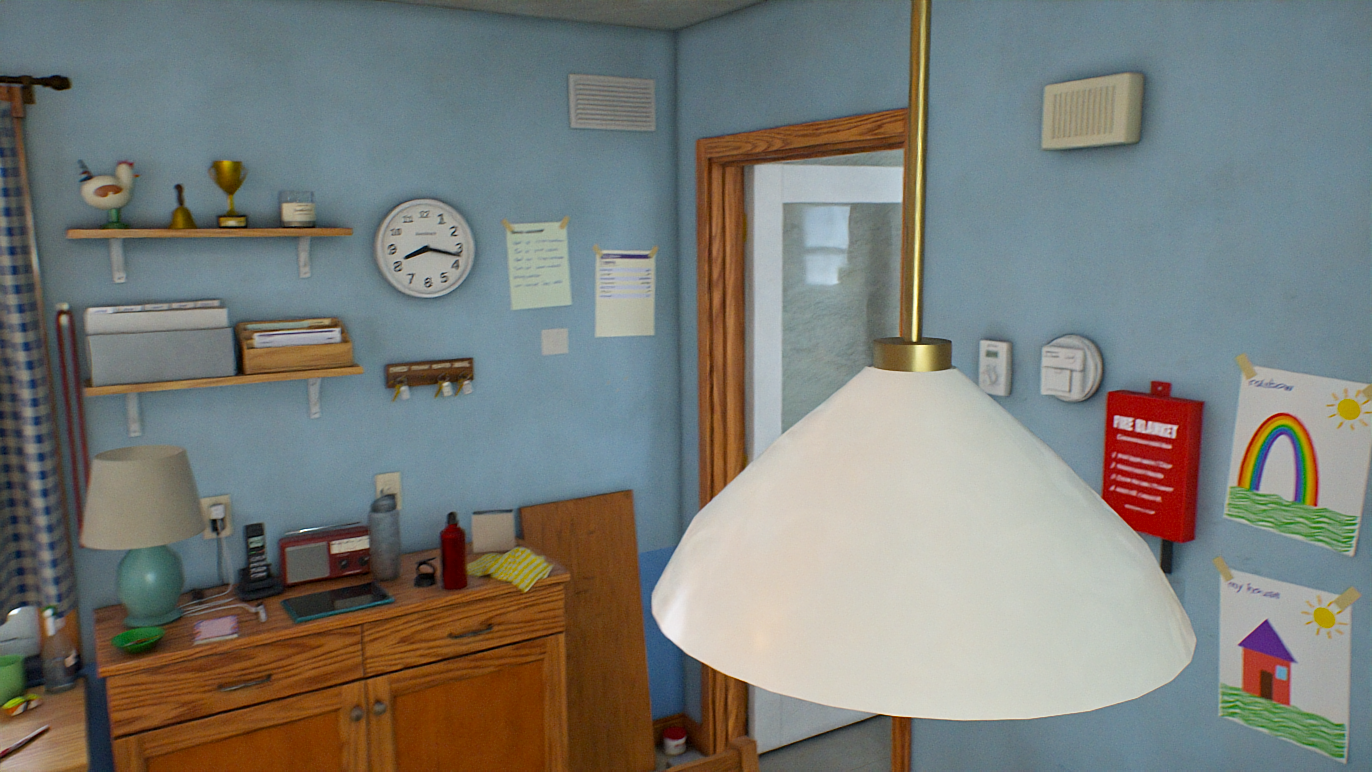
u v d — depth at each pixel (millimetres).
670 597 620
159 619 2522
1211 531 1871
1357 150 1610
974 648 507
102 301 2583
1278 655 1788
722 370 3303
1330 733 1727
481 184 3039
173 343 2533
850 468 576
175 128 2615
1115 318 1999
